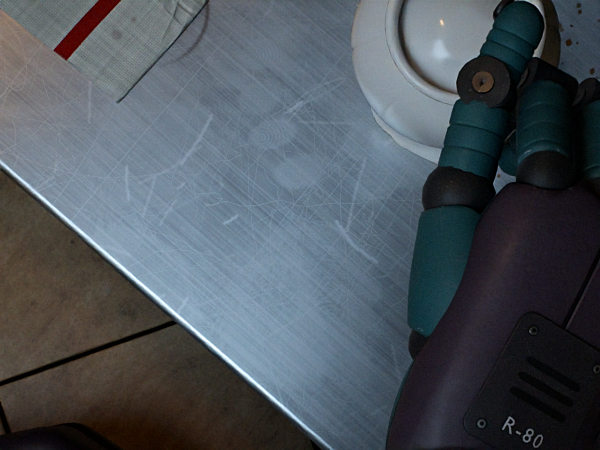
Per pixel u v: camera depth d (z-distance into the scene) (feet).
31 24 2.131
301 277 2.131
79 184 2.123
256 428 5.044
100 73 2.131
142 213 2.125
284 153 2.143
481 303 1.341
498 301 1.338
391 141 2.153
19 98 2.127
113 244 2.119
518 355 1.336
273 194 2.137
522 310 1.339
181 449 5.024
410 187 2.149
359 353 2.127
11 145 2.121
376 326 2.132
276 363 2.120
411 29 1.833
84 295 5.044
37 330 5.027
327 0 2.163
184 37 2.147
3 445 4.185
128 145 2.131
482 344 1.336
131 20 2.139
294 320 2.126
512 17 1.418
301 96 2.150
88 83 2.134
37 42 2.134
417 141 1.932
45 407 5.009
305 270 2.132
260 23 2.155
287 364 2.120
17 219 5.050
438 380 1.341
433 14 1.835
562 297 1.348
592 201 1.367
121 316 5.046
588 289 1.357
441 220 1.389
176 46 2.145
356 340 2.129
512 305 1.338
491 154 1.415
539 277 1.342
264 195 2.136
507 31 1.419
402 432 1.355
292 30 2.157
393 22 1.808
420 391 1.351
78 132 2.128
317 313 2.128
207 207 2.131
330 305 2.130
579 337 1.358
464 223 1.382
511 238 1.346
